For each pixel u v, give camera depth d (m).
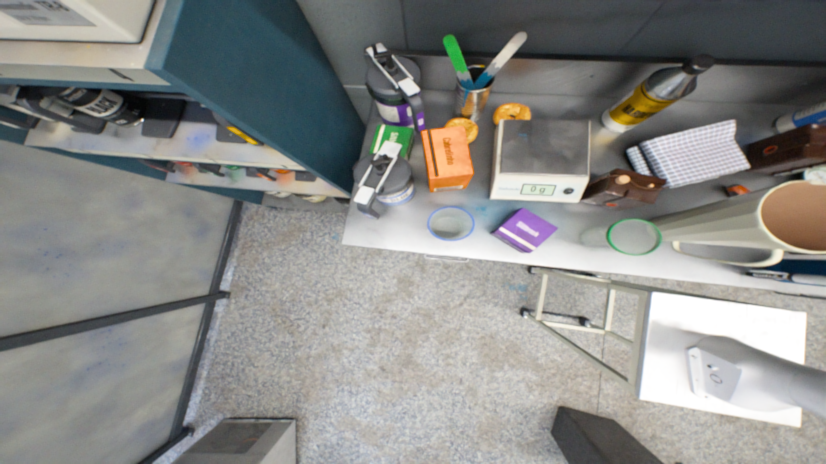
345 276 1.436
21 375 0.766
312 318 1.420
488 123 0.548
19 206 0.708
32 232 0.739
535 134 0.474
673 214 0.443
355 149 0.761
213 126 0.546
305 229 1.493
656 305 0.585
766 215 0.370
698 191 0.494
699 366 0.553
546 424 1.255
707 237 0.379
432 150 0.434
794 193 0.331
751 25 0.368
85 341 0.901
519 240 0.465
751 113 0.506
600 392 1.254
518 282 1.355
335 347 1.389
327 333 1.402
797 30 0.368
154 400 1.186
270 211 1.527
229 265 1.503
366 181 0.408
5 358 0.730
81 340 0.890
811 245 0.315
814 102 0.487
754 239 0.318
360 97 0.655
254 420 1.345
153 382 1.167
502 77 0.507
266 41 0.354
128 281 0.999
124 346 1.025
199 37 0.265
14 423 0.769
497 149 0.488
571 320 1.309
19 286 0.733
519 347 1.312
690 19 0.368
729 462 1.172
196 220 1.237
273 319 1.438
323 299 1.429
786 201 0.345
